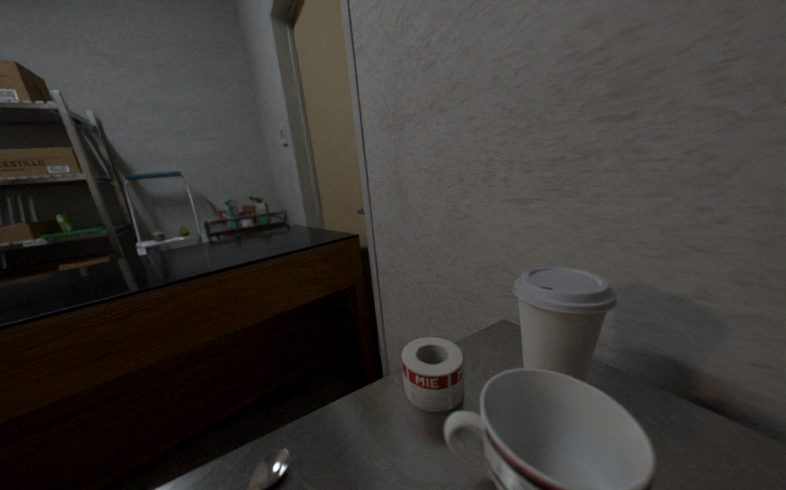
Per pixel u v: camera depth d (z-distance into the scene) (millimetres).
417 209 708
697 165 277
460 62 495
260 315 990
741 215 260
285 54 1549
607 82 323
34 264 1947
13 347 626
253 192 2693
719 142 261
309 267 1090
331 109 1314
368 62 755
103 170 2144
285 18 1512
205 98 2363
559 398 253
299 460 272
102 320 717
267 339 1359
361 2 721
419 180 674
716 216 273
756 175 247
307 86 1535
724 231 271
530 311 289
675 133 285
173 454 1247
